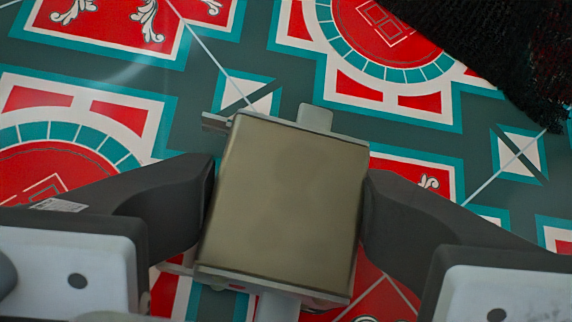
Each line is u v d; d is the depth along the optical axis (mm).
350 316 142
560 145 185
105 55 160
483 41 196
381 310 144
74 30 162
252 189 121
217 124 140
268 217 119
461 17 199
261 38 177
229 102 163
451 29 195
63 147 145
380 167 165
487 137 179
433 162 170
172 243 114
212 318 134
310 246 118
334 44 183
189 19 173
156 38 167
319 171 127
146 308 69
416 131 174
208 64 167
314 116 148
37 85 151
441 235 100
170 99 159
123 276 60
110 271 60
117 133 150
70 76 155
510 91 190
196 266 111
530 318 62
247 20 179
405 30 193
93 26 164
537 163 179
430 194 117
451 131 177
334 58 180
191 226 117
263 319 121
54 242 60
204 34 172
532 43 204
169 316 131
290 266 115
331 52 181
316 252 117
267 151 126
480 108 185
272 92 168
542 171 178
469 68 192
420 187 121
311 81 173
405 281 113
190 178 112
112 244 61
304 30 182
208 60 168
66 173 142
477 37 196
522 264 65
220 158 154
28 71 152
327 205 123
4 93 148
